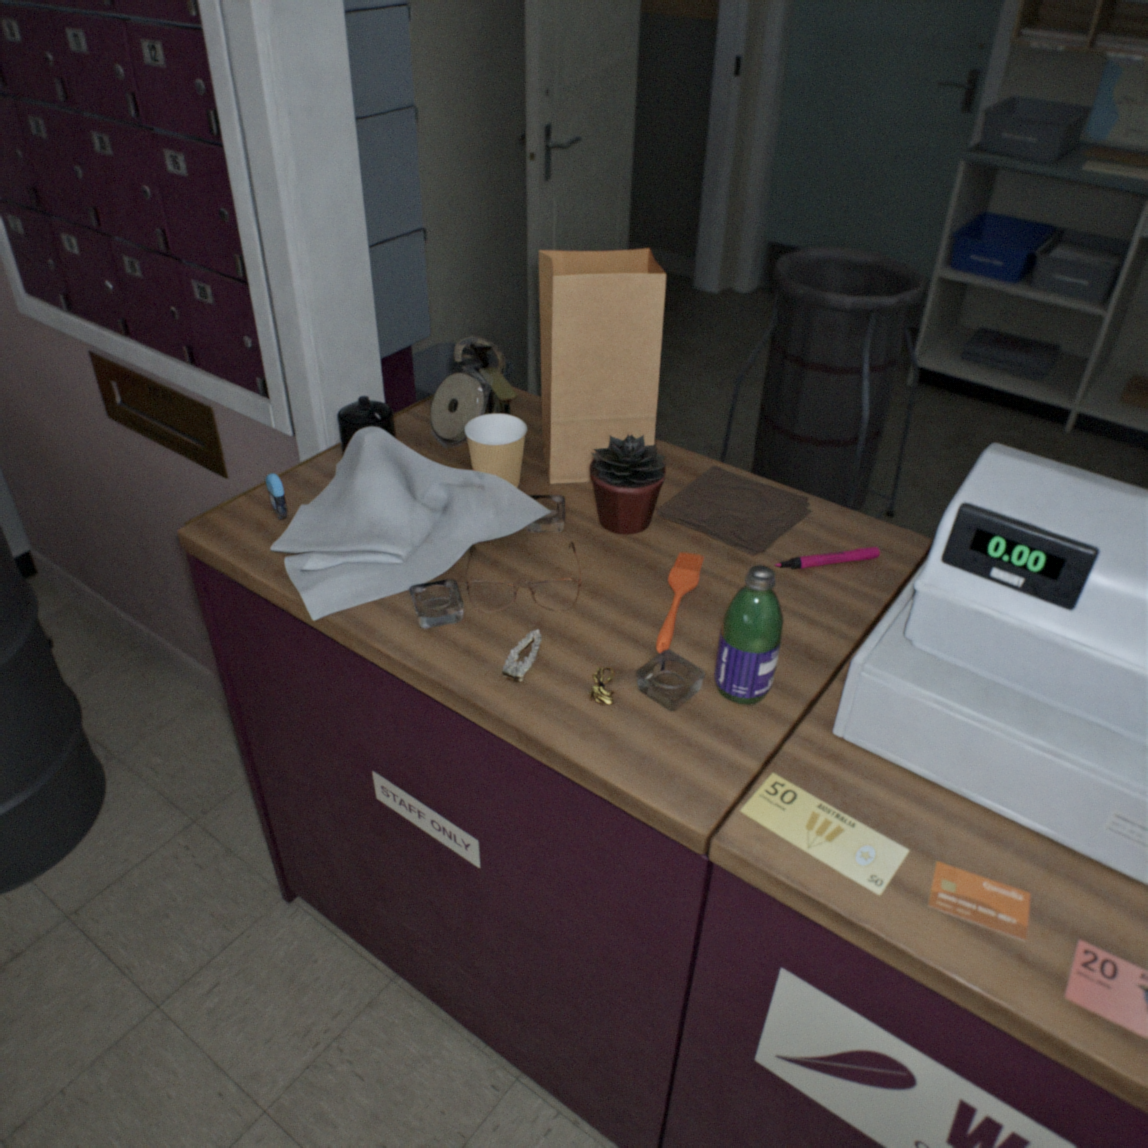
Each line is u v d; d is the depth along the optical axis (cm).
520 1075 163.1
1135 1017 77.8
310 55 122.2
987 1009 80.1
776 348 264.0
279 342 146.0
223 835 202.2
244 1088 160.2
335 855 161.0
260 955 180.1
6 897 188.7
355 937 175.1
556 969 130.9
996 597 88.2
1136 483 325.3
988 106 360.4
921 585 91.2
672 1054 122.6
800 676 110.6
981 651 91.1
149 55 132.2
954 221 347.7
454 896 139.6
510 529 129.1
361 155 150.4
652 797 96.0
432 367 306.4
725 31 397.5
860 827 93.3
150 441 191.0
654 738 102.4
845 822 93.8
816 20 391.8
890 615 101.6
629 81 324.1
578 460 141.8
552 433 138.6
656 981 115.9
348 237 138.7
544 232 286.9
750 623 99.7
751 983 103.3
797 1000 99.6
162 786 212.4
